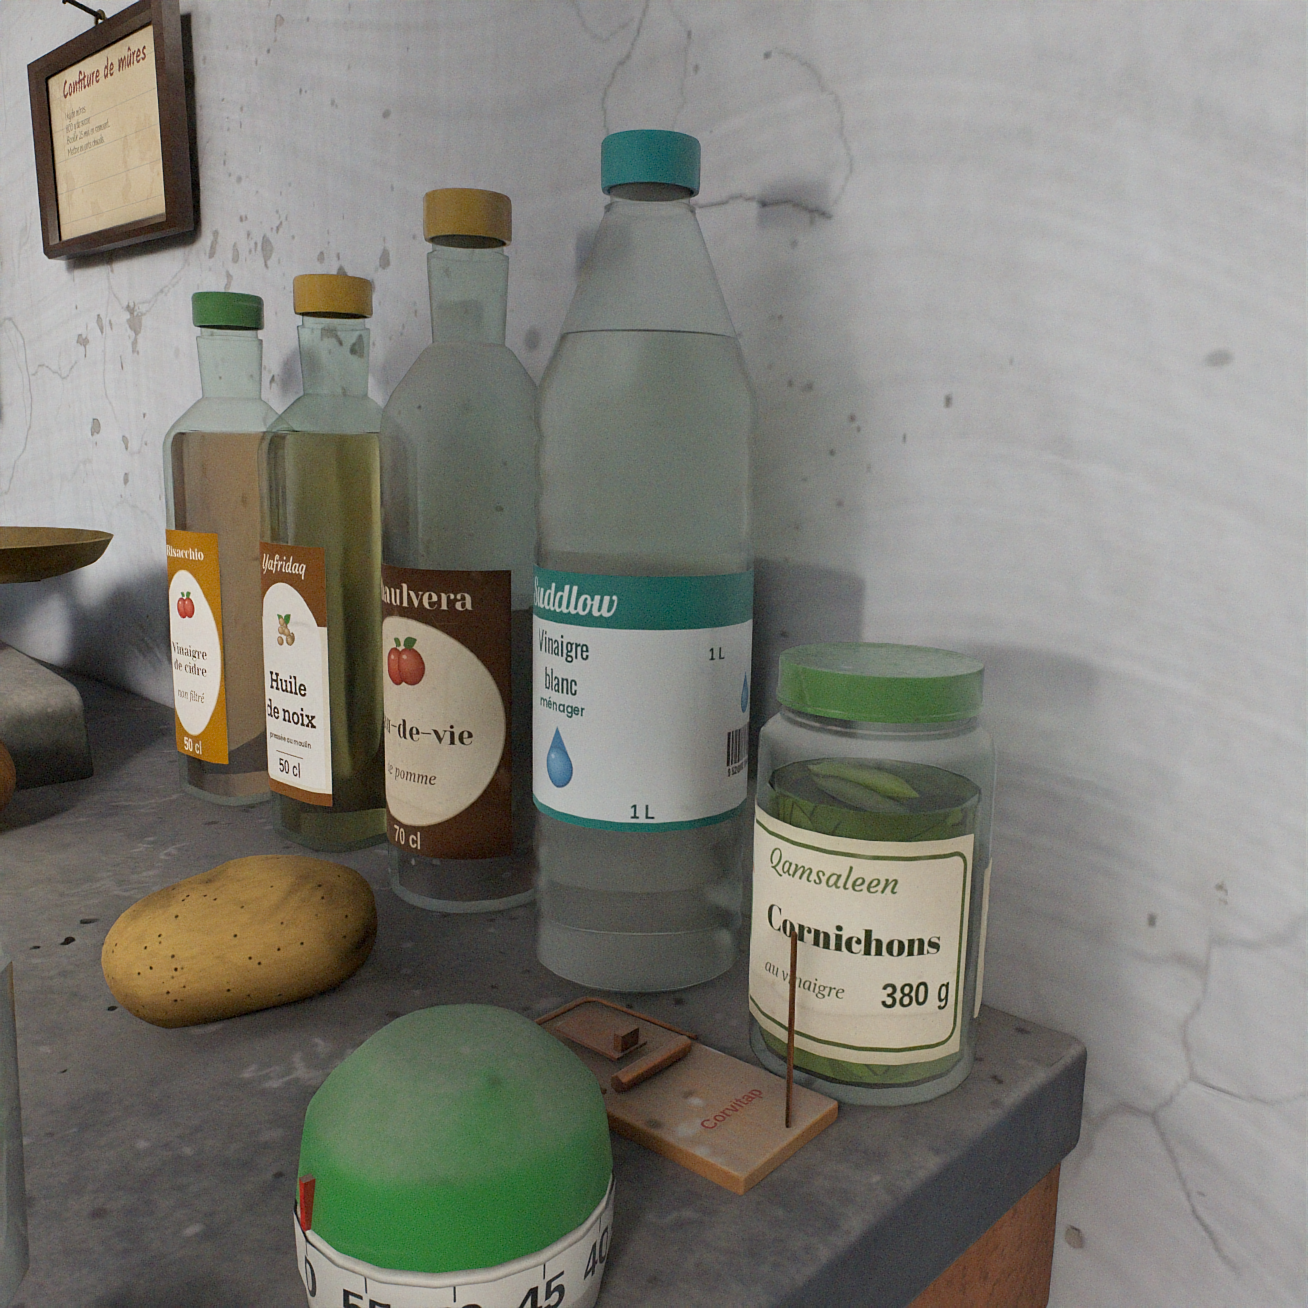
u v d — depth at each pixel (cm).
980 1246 35.7
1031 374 38.0
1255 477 33.7
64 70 82.6
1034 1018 40.6
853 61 41.3
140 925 36.8
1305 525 33.0
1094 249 36.2
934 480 40.9
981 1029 39.2
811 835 33.5
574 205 51.6
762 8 43.7
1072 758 38.5
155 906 37.3
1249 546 34.0
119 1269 27.1
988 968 41.6
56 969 42.4
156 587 85.6
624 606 38.2
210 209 73.8
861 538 43.3
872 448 42.5
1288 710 33.8
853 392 42.8
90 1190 29.9
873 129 41.0
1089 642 37.7
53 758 65.1
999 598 39.7
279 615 54.0
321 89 63.9
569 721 39.7
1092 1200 39.8
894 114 40.4
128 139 77.3
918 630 42.1
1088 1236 40.1
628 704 38.8
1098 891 38.4
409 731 47.0
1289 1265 35.6
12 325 98.9
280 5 65.8
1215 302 33.9
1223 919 35.8
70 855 54.0
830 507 44.1
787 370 44.8
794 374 44.6
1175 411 35.0
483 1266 23.2
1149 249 35.0
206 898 37.2
